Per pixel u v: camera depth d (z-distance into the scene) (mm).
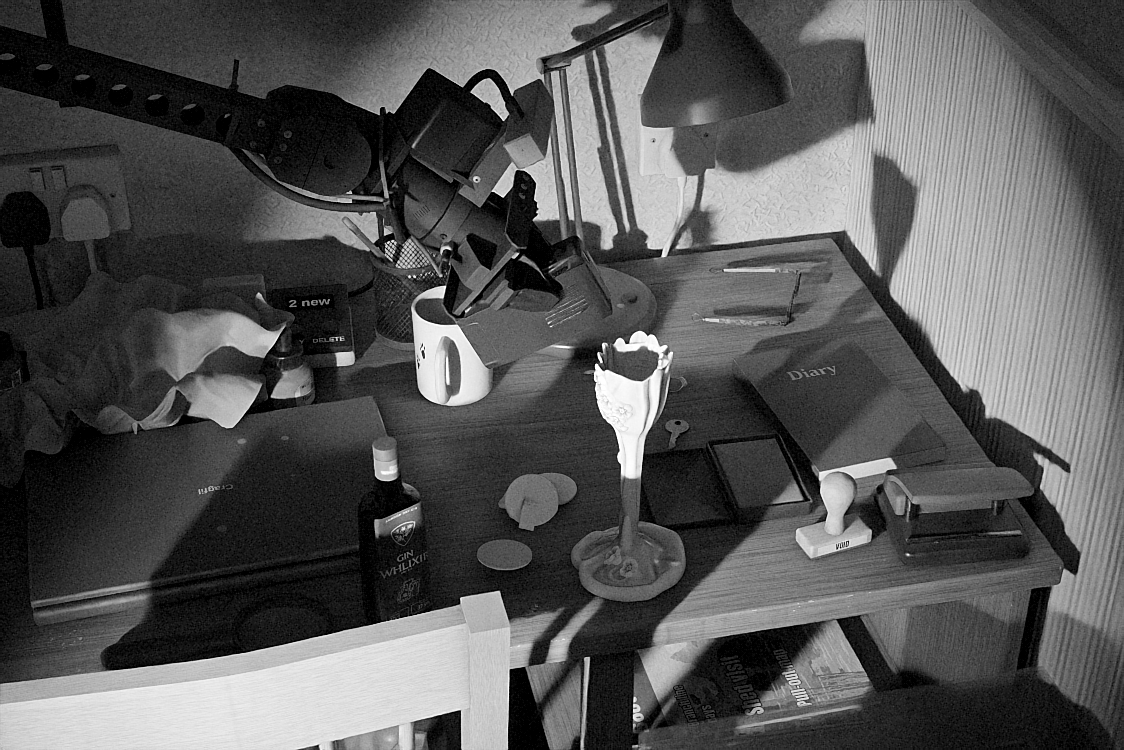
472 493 1632
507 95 1333
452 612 1245
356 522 1547
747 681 1867
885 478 1598
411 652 1234
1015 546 1542
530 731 2310
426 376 1738
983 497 1511
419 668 1244
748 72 1493
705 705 1837
